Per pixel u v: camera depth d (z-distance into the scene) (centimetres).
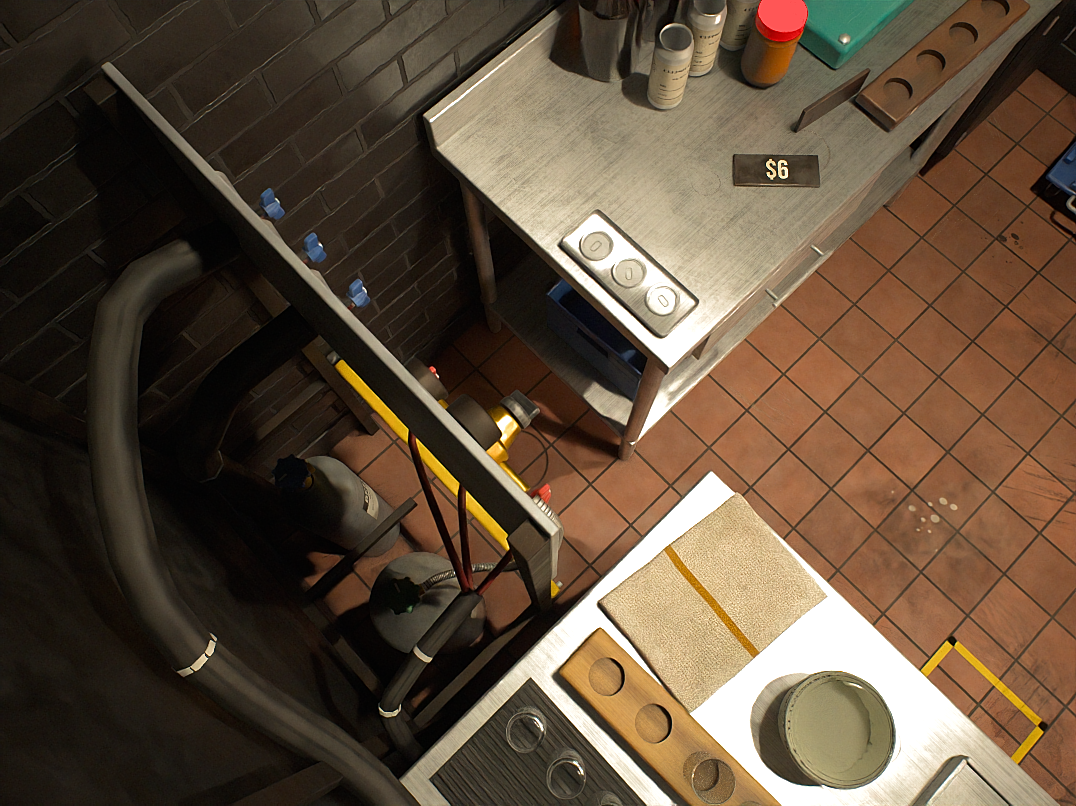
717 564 125.9
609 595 124.4
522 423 92.9
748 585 124.9
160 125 88.4
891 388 230.7
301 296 101.8
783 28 139.2
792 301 238.5
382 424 229.2
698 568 125.7
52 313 115.8
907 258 242.0
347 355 114.2
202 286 135.7
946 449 225.6
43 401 119.2
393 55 128.7
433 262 191.1
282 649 149.6
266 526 221.4
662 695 118.3
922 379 231.3
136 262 93.3
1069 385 230.4
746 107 152.3
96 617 94.3
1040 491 222.0
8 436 115.8
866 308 237.6
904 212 246.3
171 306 133.7
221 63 105.7
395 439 227.9
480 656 167.0
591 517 221.3
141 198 112.4
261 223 84.9
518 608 214.7
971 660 209.8
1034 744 204.1
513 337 236.2
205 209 114.7
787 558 125.8
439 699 164.7
